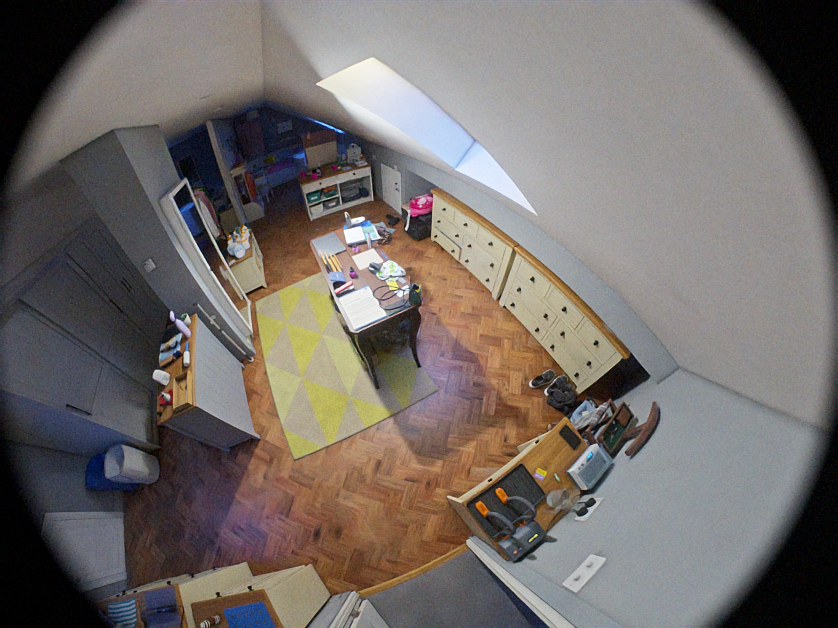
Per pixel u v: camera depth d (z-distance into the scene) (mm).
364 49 362
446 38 230
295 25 270
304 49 417
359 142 3970
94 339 959
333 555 1155
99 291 1102
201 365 1293
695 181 147
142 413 1370
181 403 991
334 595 913
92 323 964
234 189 3253
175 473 1284
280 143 5061
